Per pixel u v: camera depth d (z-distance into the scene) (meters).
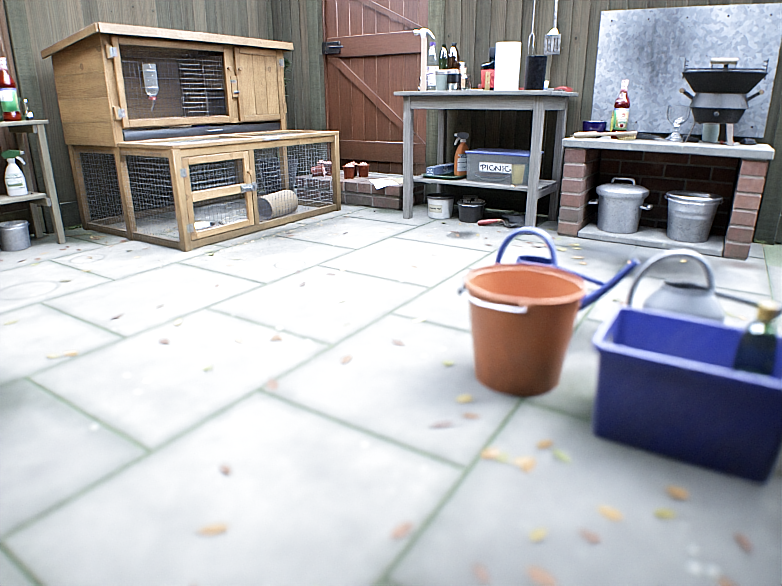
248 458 1.047
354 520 0.889
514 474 0.999
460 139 3.166
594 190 2.936
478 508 0.914
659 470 1.001
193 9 3.422
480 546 0.833
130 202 2.689
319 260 2.368
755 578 0.757
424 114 3.579
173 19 3.326
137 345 1.538
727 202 2.609
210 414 1.196
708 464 0.993
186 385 1.319
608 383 1.051
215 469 1.013
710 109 2.318
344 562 0.805
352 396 1.271
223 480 0.983
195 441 1.098
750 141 2.432
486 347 1.257
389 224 3.058
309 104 4.001
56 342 1.555
